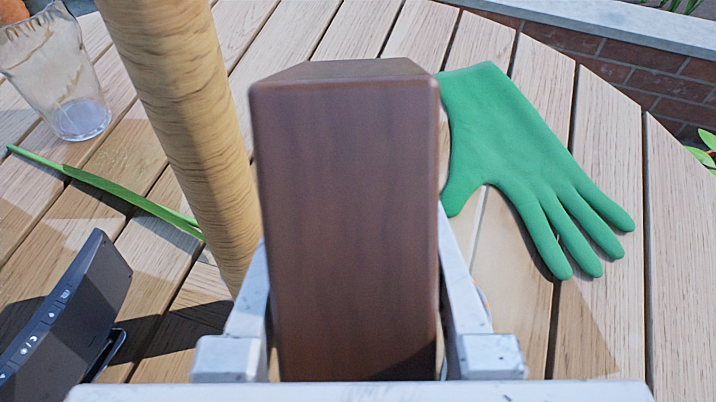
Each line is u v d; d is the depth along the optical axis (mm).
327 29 668
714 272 463
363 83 103
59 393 360
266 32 640
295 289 118
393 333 122
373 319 121
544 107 579
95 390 95
